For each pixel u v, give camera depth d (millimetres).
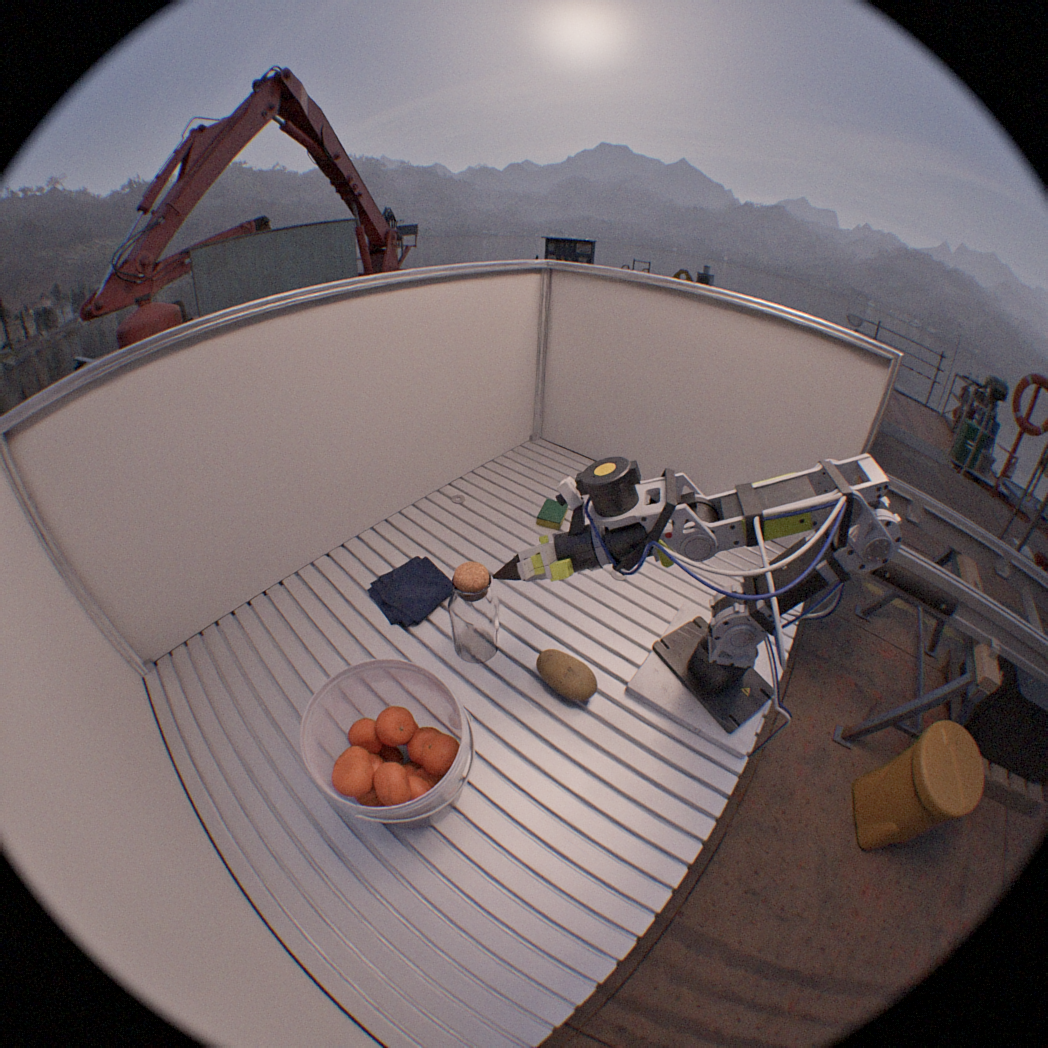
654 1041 421
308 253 1392
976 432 3020
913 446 3483
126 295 1890
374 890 380
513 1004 260
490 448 1187
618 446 1156
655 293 874
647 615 773
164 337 428
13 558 245
